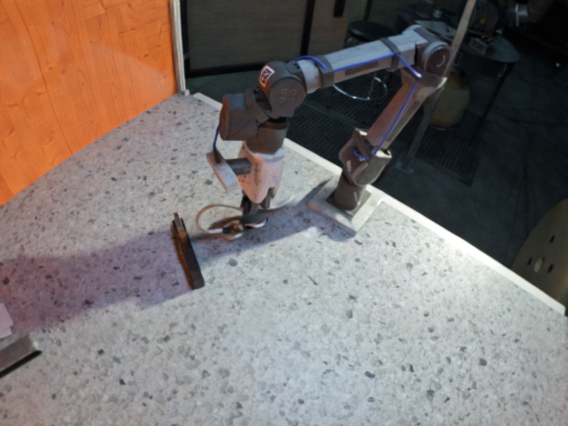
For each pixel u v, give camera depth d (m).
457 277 0.752
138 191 0.827
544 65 4.190
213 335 0.622
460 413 0.551
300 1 1.680
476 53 1.733
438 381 0.594
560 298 1.023
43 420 0.467
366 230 0.817
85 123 0.875
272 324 0.648
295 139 2.229
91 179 0.837
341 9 1.715
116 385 0.534
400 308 0.692
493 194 2.115
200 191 0.846
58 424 0.468
